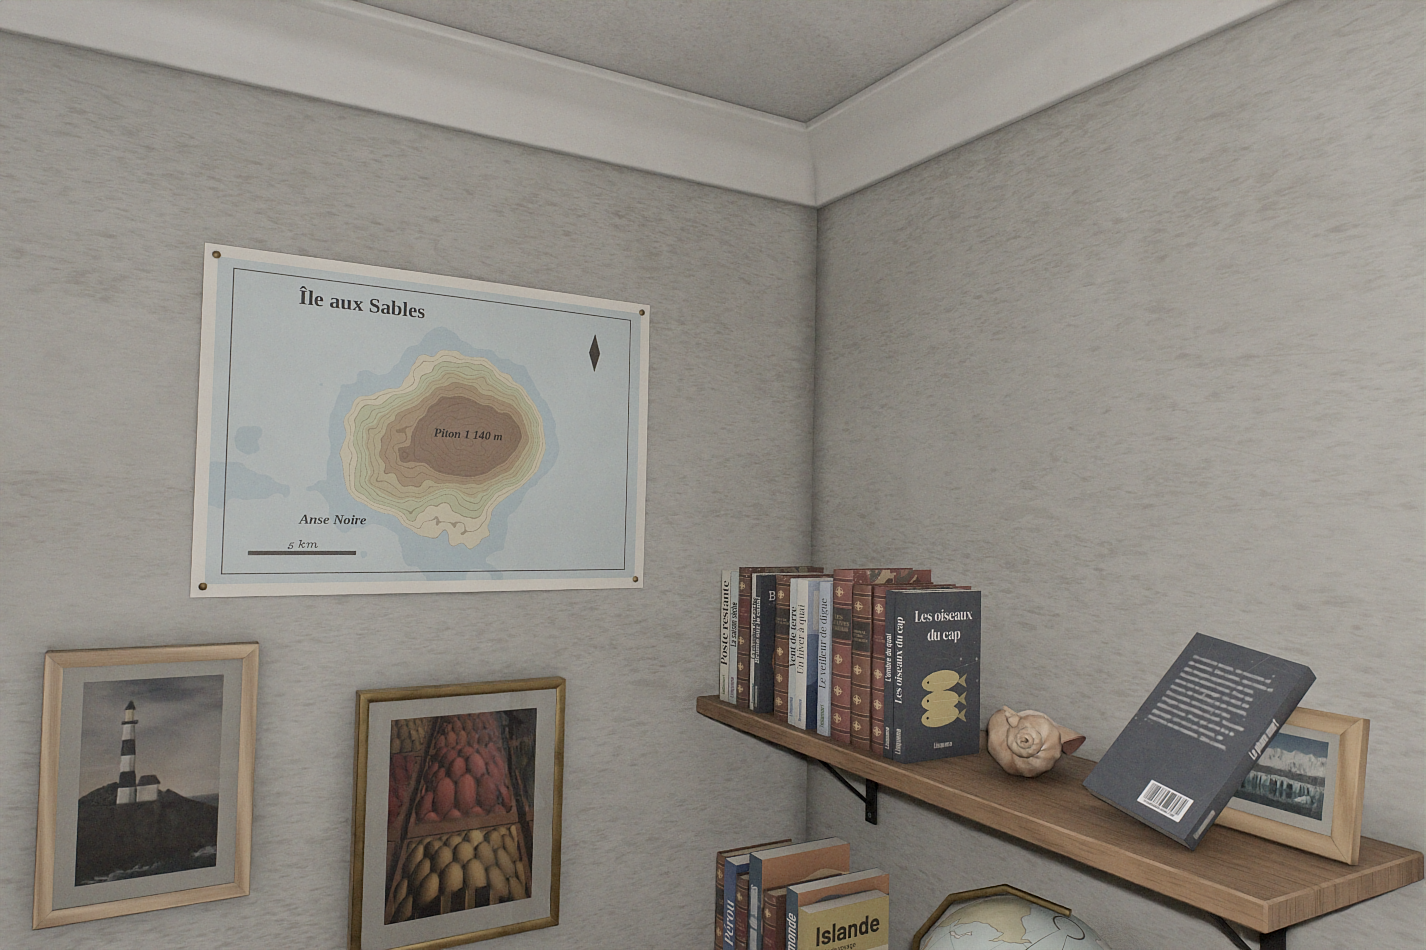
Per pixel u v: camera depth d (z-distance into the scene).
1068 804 0.873
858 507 1.403
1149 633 0.987
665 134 1.356
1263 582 0.888
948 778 0.952
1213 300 0.940
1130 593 1.008
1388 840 0.791
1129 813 0.810
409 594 1.194
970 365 1.220
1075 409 1.077
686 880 1.380
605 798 1.320
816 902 1.151
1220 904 0.684
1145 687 0.989
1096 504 1.049
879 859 1.335
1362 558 0.816
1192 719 0.821
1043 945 0.877
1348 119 0.839
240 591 1.098
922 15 1.099
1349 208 0.835
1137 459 1.007
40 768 0.983
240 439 1.101
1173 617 0.965
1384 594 0.800
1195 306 0.957
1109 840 0.777
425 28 1.134
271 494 1.116
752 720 1.220
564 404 1.299
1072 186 1.092
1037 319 1.129
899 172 1.350
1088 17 1.035
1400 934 0.781
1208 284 0.946
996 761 1.023
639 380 1.356
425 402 1.206
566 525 1.297
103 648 1.029
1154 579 0.985
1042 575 1.109
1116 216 1.040
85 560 1.026
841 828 1.410
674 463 1.384
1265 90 0.903
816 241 1.519
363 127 1.178
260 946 1.103
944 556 1.247
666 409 1.379
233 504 1.096
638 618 1.350
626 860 1.334
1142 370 1.006
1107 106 1.055
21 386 1.001
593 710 1.314
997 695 1.161
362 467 1.167
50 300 1.015
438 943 1.180
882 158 1.359
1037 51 1.103
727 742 1.419
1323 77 0.858
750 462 1.449
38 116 1.013
